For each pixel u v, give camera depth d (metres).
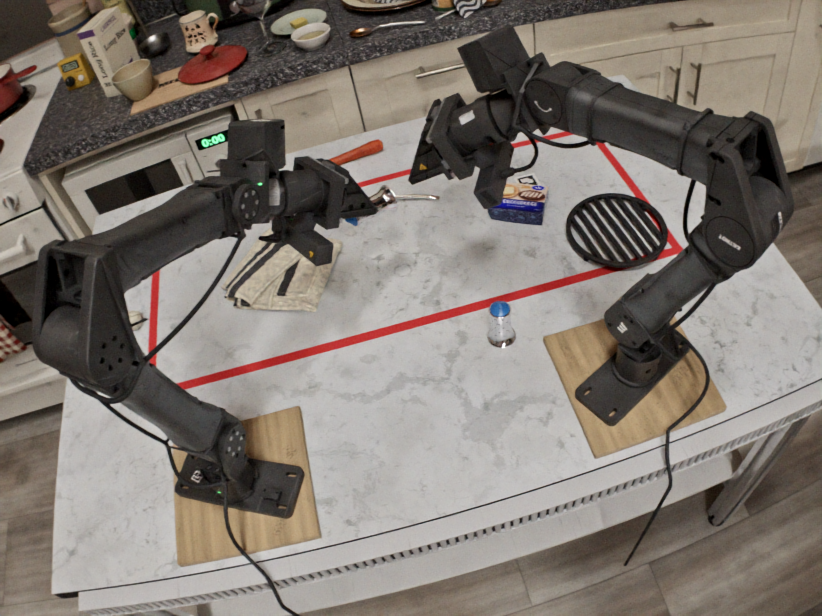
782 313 0.877
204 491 0.817
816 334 0.840
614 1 1.311
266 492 0.795
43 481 1.742
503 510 0.768
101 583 0.762
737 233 0.499
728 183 0.476
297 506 0.796
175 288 1.119
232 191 0.668
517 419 0.846
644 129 0.540
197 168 1.439
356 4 1.368
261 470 0.827
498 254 1.048
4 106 1.429
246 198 0.683
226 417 0.731
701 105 1.666
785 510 1.348
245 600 1.216
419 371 0.922
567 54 1.441
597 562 1.378
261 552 0.773
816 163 2.098
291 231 0.845
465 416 0.862
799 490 1.371
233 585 0.749
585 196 1.108
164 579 0.764
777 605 1.200
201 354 1.007
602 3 1.310
